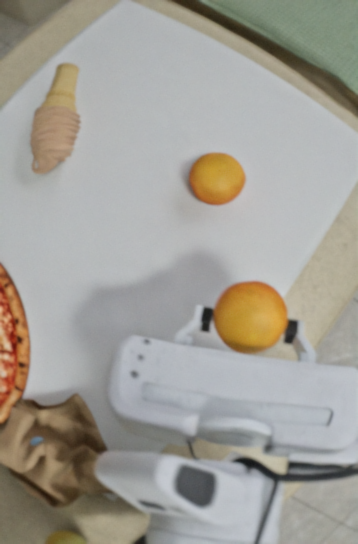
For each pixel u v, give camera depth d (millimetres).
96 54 498
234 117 477
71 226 451
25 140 473
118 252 446
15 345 419
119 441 406
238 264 443
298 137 473
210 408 247
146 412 234
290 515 988
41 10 1268
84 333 429
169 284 439
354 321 1107
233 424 223
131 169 464
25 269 442
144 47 499
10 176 463
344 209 458
